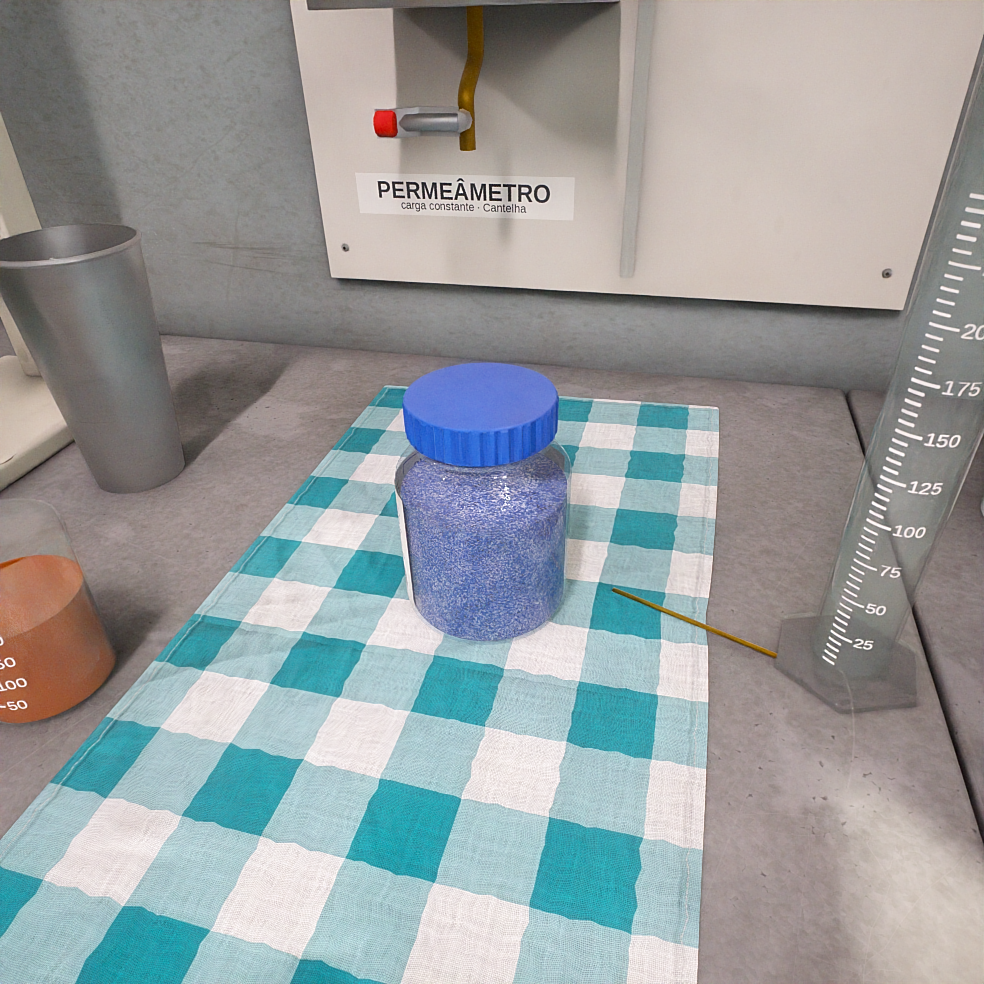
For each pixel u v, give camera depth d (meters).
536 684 0.387
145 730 0.369
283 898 0.296
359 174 0.660
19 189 0.610
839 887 0.296
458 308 0.728
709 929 0.284
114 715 0.377
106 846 0.317
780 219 0.595
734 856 0.308
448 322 0.739
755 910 0.289
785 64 0.537
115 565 0.482
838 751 0.349
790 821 0.320
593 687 0.384
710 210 0.605
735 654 0.403
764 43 0.534
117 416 0.515
